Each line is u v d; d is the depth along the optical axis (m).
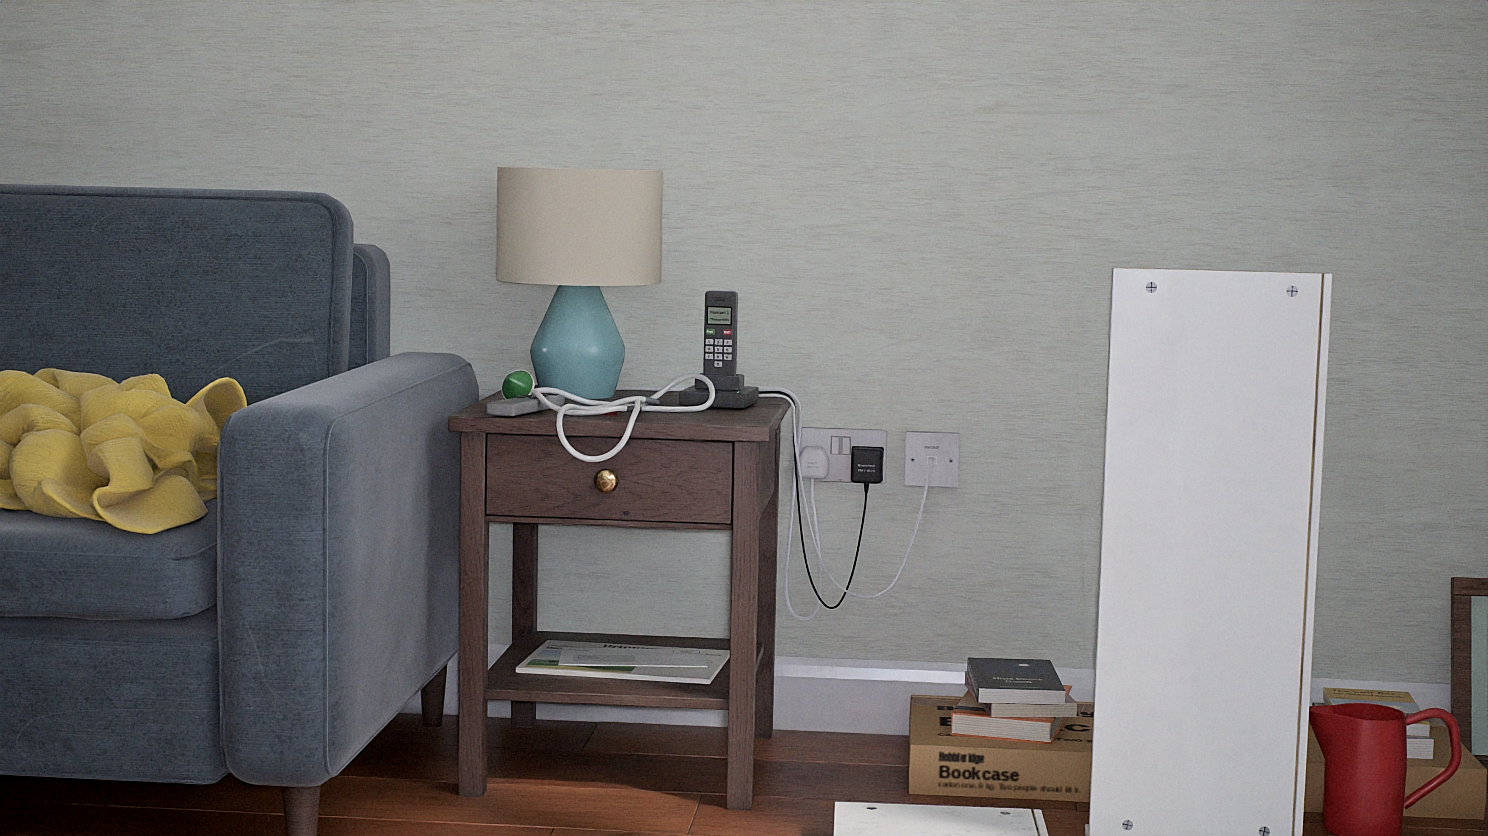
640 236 3.176
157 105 3.446
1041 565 3.406
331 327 3.220
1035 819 2.879
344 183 3.434
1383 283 3.311
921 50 3.332
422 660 3.068
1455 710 3.301
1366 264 3.310
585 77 3.382
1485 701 3.309
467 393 3.303
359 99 3.417
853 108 3.351
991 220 3.352
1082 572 3.402
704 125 3.374
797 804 3.057
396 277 3.444
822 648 3.452
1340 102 3.286
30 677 2.666
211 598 2.669
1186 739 2.846
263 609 2.609
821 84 3.351
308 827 2.704
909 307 3.378
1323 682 3.381
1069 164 3.332
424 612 3.069
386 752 3.275
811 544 3.435
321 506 2.601
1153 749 2.851
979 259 3.361
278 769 2.636
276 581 2.604
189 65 3.435
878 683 3.435
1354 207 3.302
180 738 2.658
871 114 3.350
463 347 3.448
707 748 3.336
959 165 3.347
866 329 3.388
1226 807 2.852
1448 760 3.092
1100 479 3.383
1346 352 3.328
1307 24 3.278
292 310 3.204
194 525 2.741
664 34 3.364
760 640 3.388
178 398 3.197
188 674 2.648
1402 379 3.325
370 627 2.759
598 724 3.462
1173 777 2.853
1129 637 2.837
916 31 3.330
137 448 2.753
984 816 2.871
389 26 3.400
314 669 2.619
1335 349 3.329
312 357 3.206
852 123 3.354
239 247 3.211
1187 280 2.779
